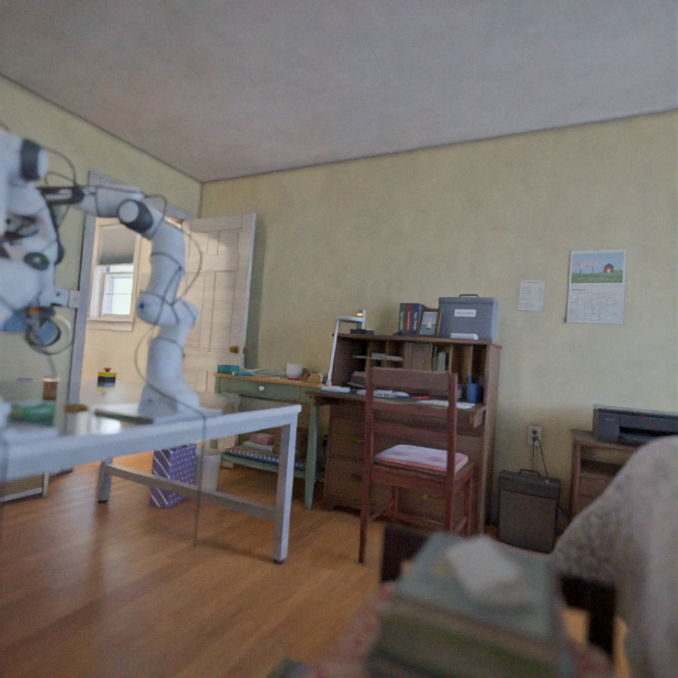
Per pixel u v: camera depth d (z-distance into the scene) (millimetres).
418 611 598
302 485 3032
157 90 2529
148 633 1380
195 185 3855
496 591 616
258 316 3538
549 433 2529
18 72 2450
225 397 2040
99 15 1973
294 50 2111
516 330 2647
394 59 2123
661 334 2320
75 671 1202
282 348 3411
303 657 1322
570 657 635
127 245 4361
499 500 2306
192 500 2587
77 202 1423
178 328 1448
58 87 2570
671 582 714
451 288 2843
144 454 3558
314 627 1471
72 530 2073
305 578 1786
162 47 2157
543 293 2592
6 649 1267
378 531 2324
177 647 1326
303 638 1410
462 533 2219
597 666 681
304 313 3341
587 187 2525
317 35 2000
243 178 3707
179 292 3694
